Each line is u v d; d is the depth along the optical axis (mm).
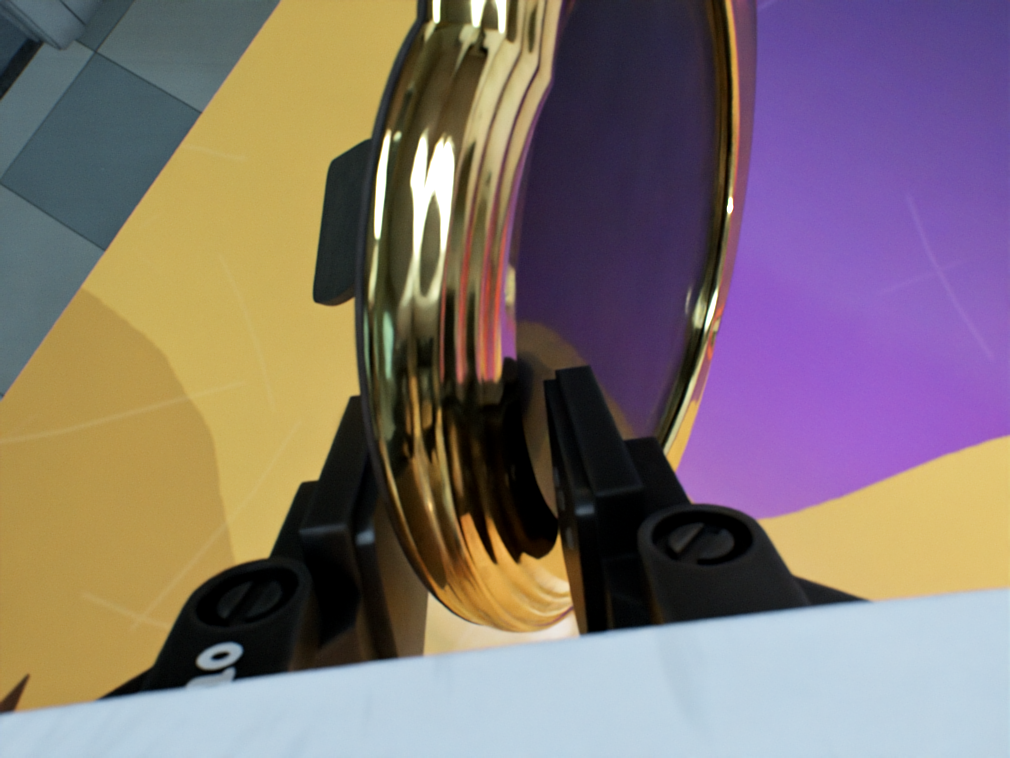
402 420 77
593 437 90
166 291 530
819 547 451
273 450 499
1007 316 466
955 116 494
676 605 64
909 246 481
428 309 71
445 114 68
